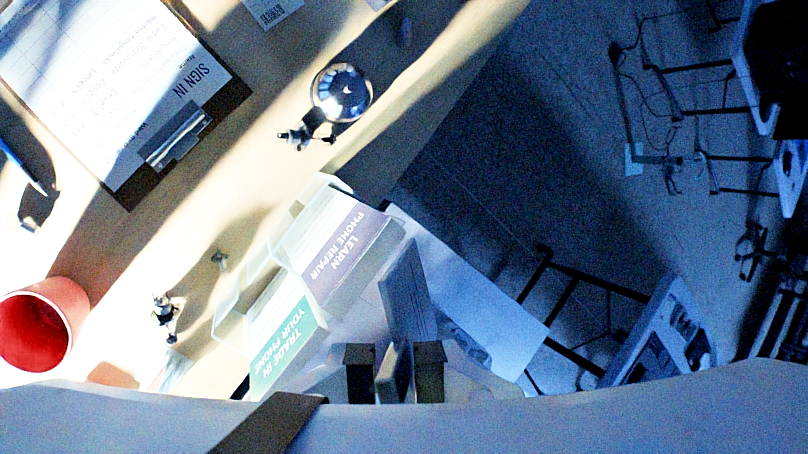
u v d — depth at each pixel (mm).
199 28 447
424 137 550
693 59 2136
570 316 1982
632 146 1985
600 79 1862
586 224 1934
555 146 1807
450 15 541
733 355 2897
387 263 575
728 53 2299
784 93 1369
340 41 499
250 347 400
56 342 400
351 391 106
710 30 2188
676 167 2159
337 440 61
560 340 1982
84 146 419
